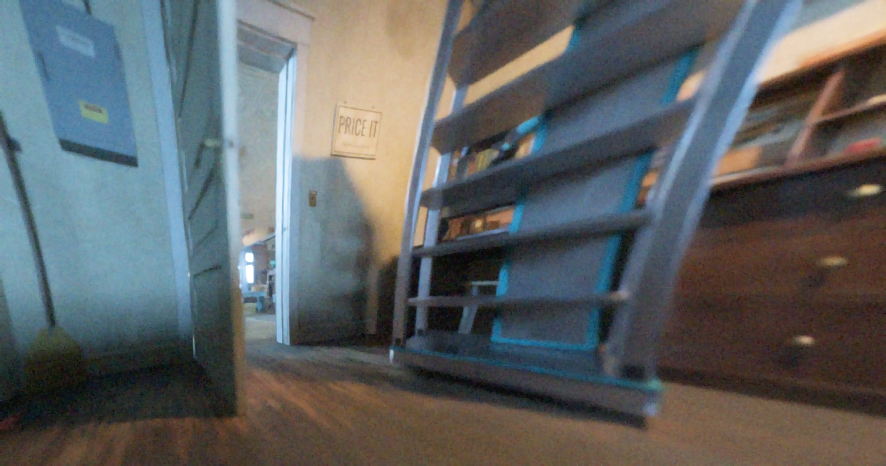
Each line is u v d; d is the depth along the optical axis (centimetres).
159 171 144.7
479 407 97.1
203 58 89.6
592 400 93.6
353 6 178.5
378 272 219.3
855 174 103.5
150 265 147.7
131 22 135.7
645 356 87.6
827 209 105.4
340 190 193.8
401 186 214.9
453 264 203.7
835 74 127.0
